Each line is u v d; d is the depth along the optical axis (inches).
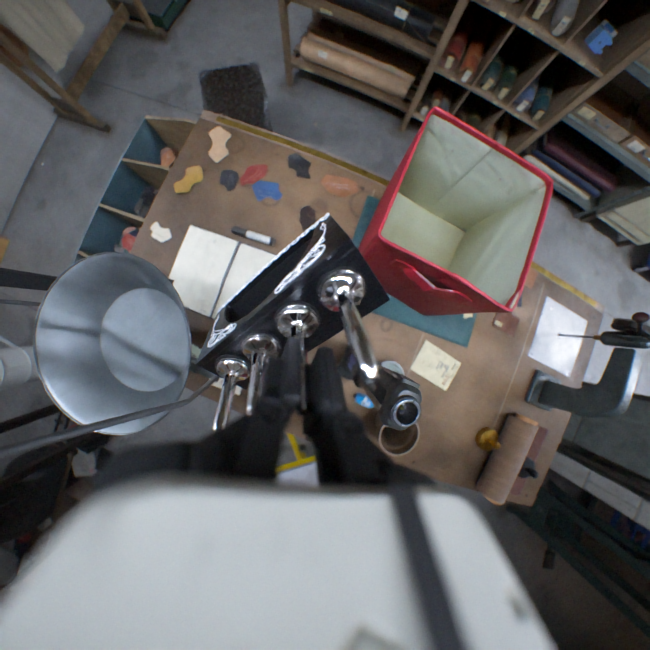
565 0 25.77
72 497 50.01
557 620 61.07
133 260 9.58
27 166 49.72
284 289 5.09
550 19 28.04
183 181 20.85
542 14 27.41
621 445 40.06
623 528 49.56
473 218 17.96
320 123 55.61
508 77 37.04
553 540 45.42
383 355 22.17
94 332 11.38
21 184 50.12
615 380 16.59
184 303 20.47
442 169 14.71
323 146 55.67
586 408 17.92
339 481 2.91
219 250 20.67
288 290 5.12
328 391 3.29
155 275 10.13
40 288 12.04
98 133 51.74
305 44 45.34
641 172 41.22
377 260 14.04
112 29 46.31
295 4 55.06
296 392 2.95
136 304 11.86
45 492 36.42
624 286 61.98
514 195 13.76
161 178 28.08
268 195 21.40
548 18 28.02
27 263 50.62
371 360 3.31
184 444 2.07
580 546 46.81
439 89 46.57
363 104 56.34
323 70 49.33
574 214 60.49
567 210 60.44
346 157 56.04
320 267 4.83
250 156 21.35
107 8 48.71
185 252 20.46
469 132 11.36
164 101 52.89
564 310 23.58
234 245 20.76
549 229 59.94
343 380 21.94
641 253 62.55
